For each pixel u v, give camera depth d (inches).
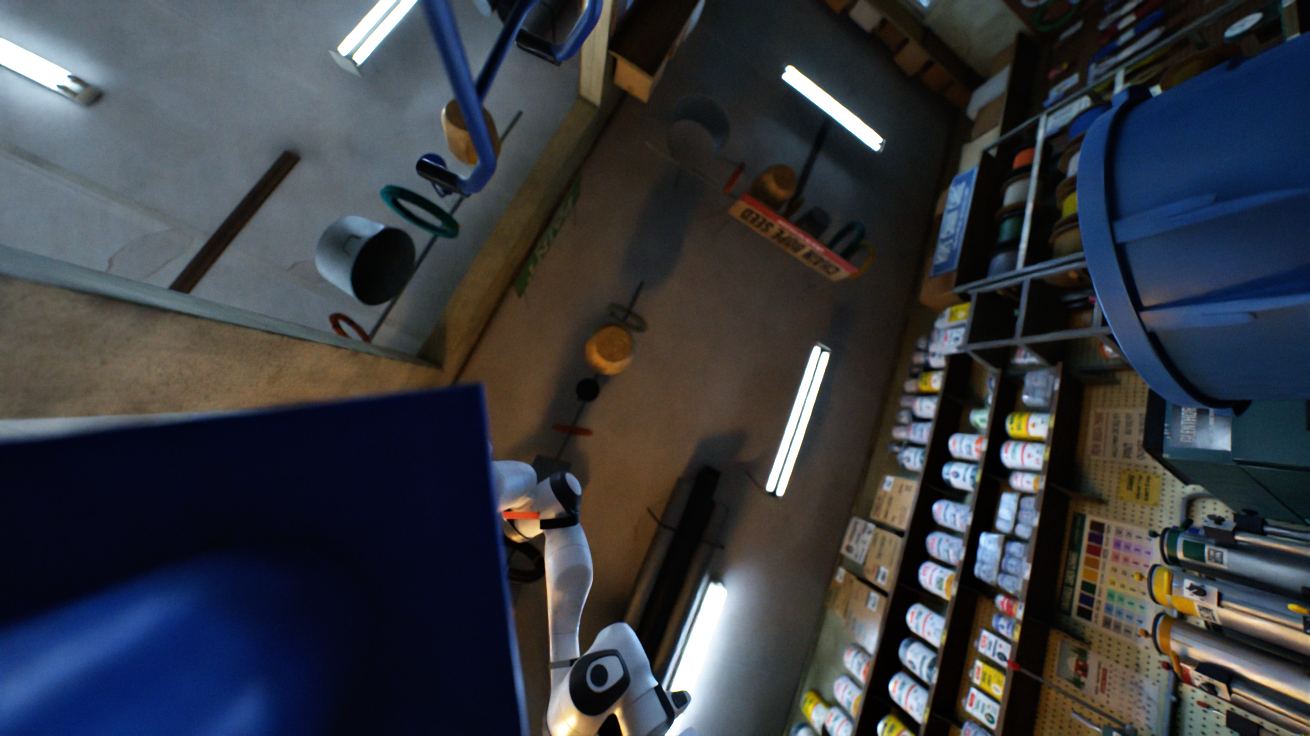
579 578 27.19
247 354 25.62
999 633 63.90
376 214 77.35
